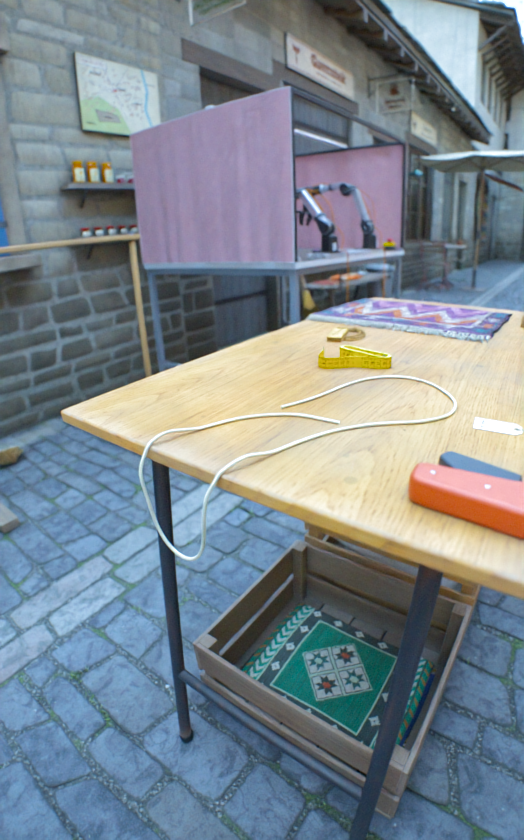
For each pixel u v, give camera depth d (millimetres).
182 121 1910
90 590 1204
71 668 955
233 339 3900
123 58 2258
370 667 910
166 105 2592
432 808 657
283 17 3280
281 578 1067
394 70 5264
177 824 652
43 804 670
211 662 800
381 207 2873
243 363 734
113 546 1393
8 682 912
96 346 2606
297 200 3233
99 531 1467
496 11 8119
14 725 812
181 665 723
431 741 773
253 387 621
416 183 7072
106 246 2505
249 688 748
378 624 1035
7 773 717
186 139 1937
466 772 708
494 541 296
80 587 1215
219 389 619
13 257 1954
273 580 1033
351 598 1059
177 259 2246
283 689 874
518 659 925
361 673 898
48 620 1097
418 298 6087
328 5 3655
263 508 1579
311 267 1972
